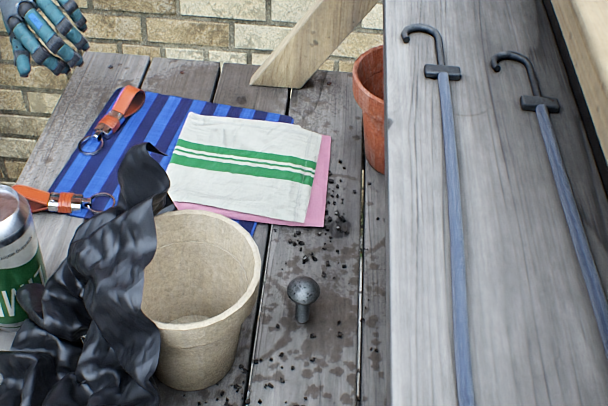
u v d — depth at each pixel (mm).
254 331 736
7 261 653
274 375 687
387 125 528
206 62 1053
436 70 566
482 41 611
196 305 719
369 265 787
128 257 604
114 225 614
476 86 564
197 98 991
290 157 892
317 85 1019
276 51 987
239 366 690
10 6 861
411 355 387
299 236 814
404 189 478
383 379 687
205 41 1892
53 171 879
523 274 429
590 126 523
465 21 633
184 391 672
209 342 603
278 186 853
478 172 493
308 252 798
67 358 664
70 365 666
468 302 413
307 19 947
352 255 797
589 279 419
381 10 1798
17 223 647
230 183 855
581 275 430
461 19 635
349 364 698
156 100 980
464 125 529
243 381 680
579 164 502
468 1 658
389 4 650
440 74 561
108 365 632
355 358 703
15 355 641
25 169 880
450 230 446
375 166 890
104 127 918
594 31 380
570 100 555
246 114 964
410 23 627
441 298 415
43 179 868
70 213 826
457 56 593
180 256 693
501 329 401
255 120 944
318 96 1001
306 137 924
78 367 629
